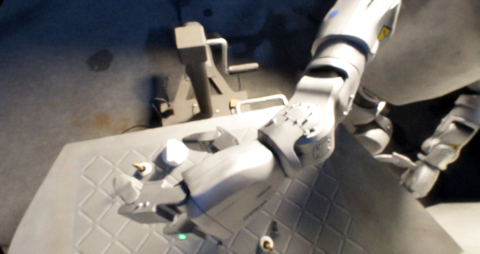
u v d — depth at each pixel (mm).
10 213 1026
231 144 199
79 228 336
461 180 1292
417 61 351
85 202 352
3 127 1195
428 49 326
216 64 1500
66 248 324
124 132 1241
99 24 1564
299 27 1727
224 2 1776
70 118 1250
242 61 1531
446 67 331
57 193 354
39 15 1553
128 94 1346
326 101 180
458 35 287
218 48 1563
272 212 369
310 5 1853
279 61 1560
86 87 1342
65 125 1230
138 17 1626
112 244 331
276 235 347
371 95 502
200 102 721
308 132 161
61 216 341
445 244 371
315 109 174
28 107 1256
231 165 147
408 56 355
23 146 1162
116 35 1535
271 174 161
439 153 453
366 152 431
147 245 334
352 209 383
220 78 963
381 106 550
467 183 1287
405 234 373
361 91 515
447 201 1231
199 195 136
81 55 1439
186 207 140
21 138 1179
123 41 1518
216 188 139
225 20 1689
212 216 146
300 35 1690
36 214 339
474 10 260
